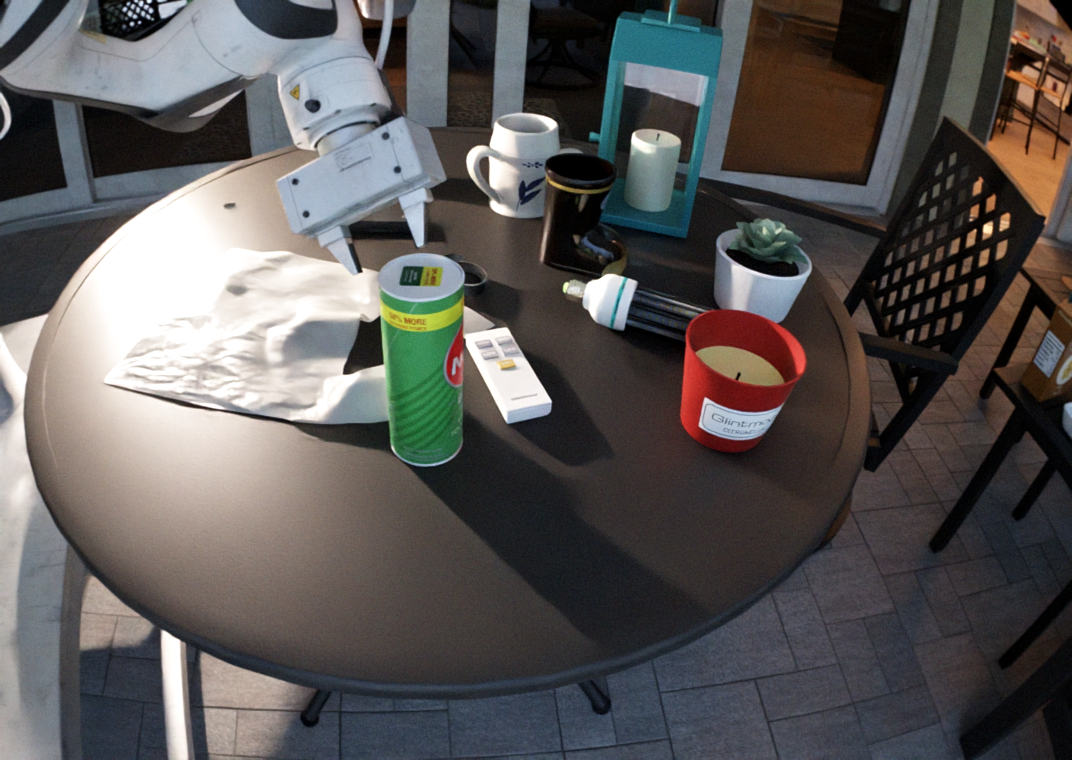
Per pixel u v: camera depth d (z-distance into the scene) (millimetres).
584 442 665
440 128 1237
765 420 632
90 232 2331
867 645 1283
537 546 573
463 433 664
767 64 4745
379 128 529
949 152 1180
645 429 684
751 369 676
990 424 1821
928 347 1157
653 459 654
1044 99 5464
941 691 1192
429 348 542
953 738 1108
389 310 526
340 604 519
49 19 279
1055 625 1290
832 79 4722
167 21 487
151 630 1208
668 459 655
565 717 1165
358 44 542
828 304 878
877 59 4785
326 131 538
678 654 1268
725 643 1288
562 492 618
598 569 560
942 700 1176
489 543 573
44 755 483
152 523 557
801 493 632
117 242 901
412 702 1167
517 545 573
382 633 504
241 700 1131
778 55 5079
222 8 429
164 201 996
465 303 822
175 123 512
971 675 1214
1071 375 1098
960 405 1876
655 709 1182
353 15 540
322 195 550
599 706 1163
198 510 572
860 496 1587
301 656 481
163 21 483
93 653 1146
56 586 627
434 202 1011
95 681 1103
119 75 436
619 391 723
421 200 555
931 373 1114
